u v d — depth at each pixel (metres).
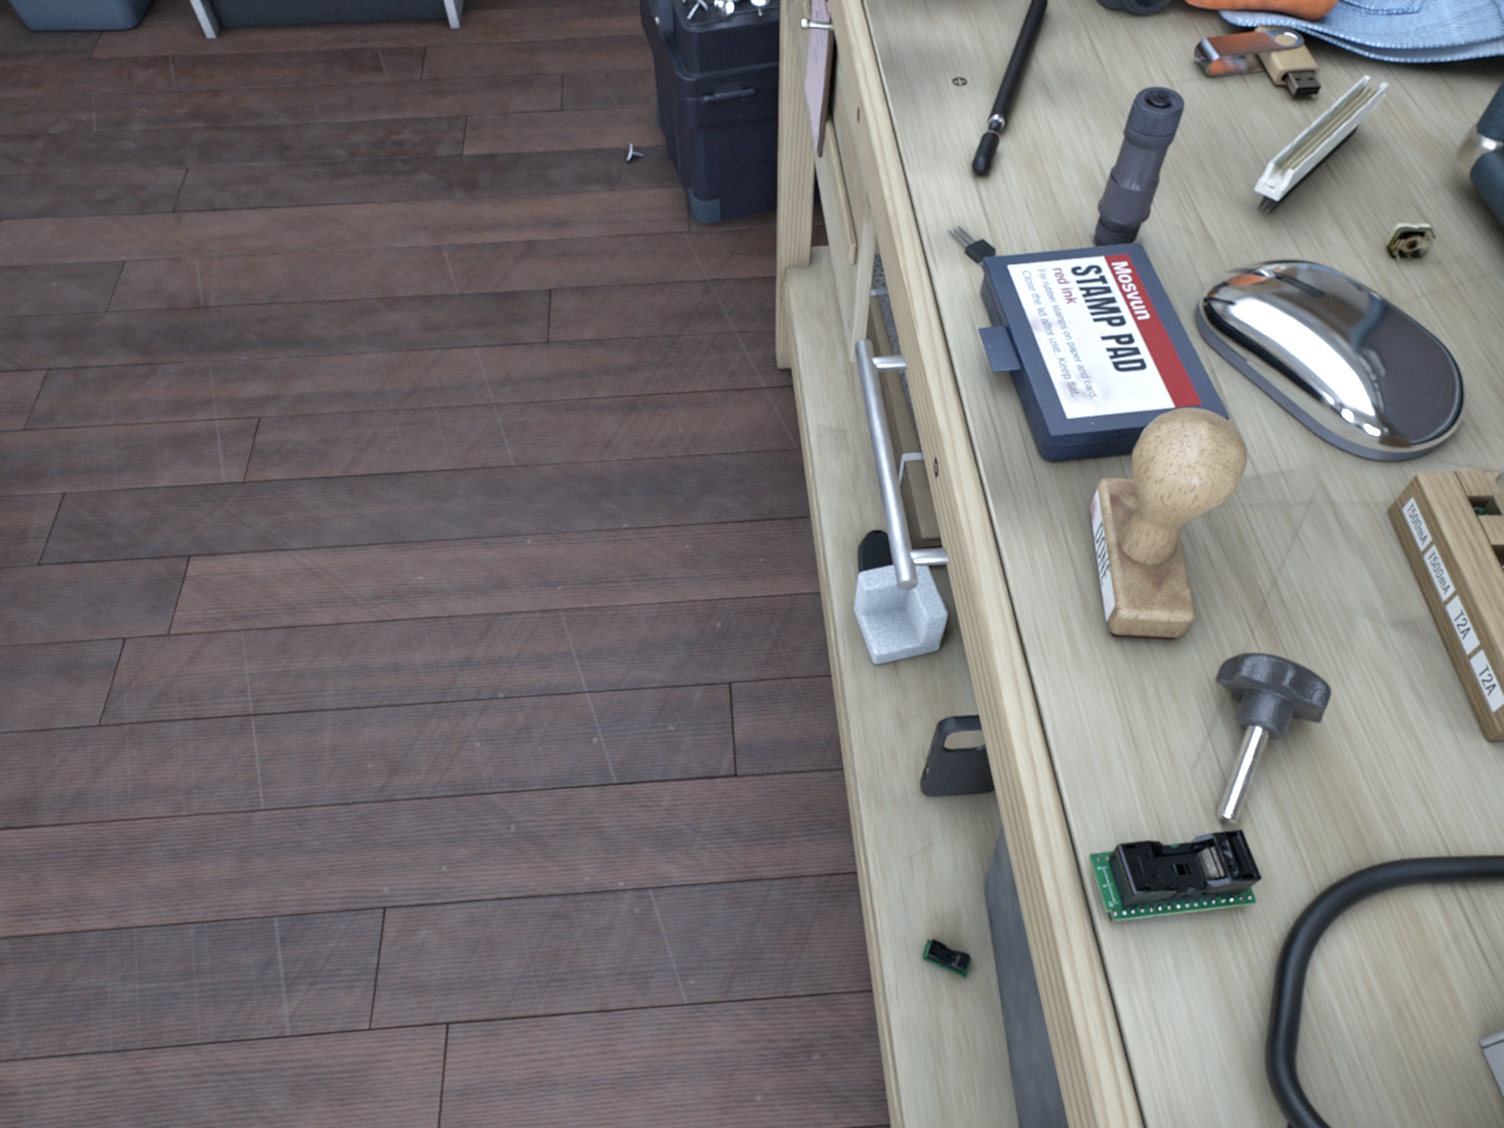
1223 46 0.535
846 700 1.126
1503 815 0.320
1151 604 0.343
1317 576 0.369
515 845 1.247
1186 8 0.577
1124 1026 0.288
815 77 0.931
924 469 1.222
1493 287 0.450
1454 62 0.544
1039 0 0.566
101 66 2.187
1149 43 0.558
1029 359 0.406
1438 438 0.392
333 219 1.905
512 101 2.106
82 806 1.283
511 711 1.346
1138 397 0.394
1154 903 0.297
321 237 1.878
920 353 0.436
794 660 1.383
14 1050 1.131
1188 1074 0.281
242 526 1.518
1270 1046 0.276
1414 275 0.455
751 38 1.640
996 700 0.349
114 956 1.183
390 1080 1.108
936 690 1.131
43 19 2.237
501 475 1.566
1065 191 0.490
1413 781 0.326
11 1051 1.130
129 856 1.247
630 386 1.664
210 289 1.803
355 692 1.365
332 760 1.312
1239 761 0.320
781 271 1.523
